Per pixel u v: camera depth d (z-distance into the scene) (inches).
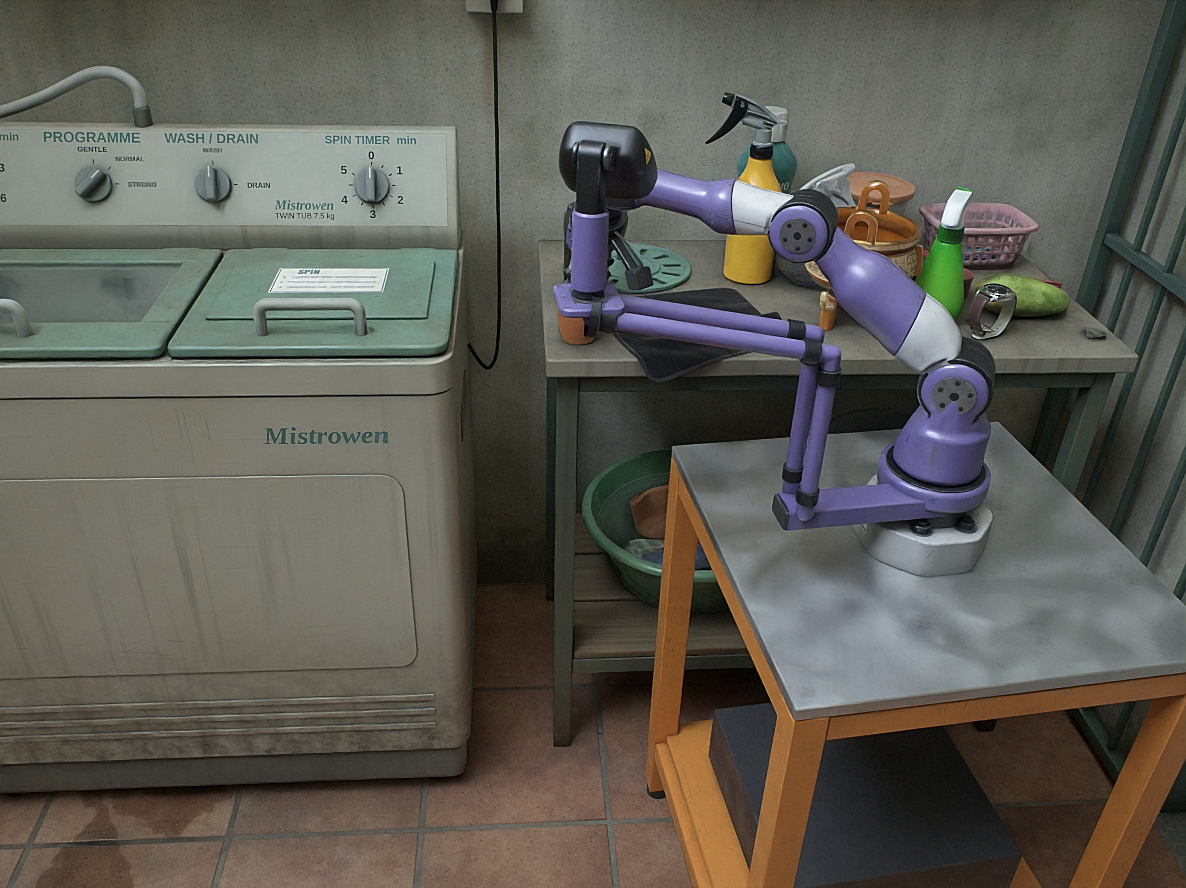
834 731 38.42
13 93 60.69
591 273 35.96
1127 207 67.62
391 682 59.29
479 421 75.09
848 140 65.83
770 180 58.88
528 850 62.10
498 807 64.69
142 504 51.39
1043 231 70.22
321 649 57.43
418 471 51.63
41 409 48.24
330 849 61.76
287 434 49.93
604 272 36.26
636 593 68.36
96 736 59.75
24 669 56.64
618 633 66.12
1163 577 64.38
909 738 57.63
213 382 48.02
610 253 50.06
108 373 47.39
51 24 58.84
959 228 54.61
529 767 67.47
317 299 48.04
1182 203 62.06
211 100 61.71
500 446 76.38
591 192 34.49
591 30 61.13
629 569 66.20
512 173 65.41
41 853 60.95
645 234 68.26
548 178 65.75
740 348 37.29
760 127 57.87
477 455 76.66
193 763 62.36
